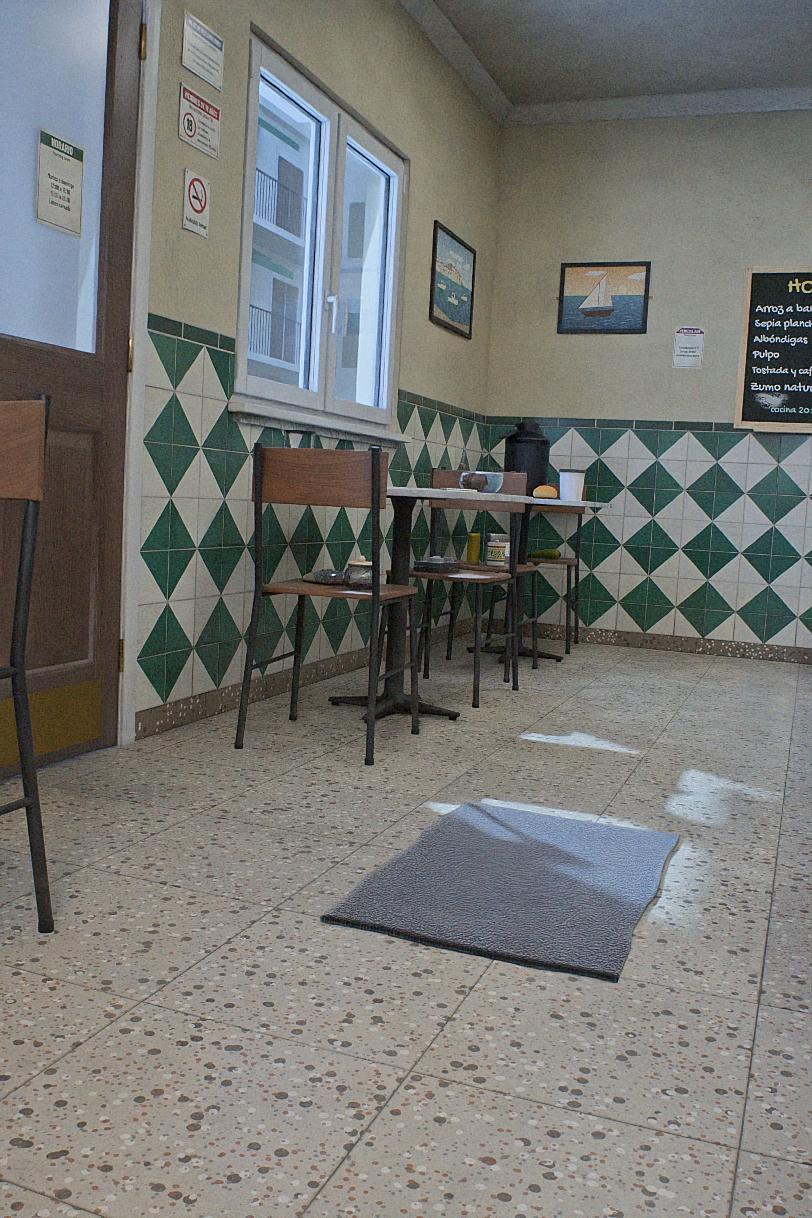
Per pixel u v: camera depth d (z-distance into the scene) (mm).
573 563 5271
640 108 5396
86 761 2760
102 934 1702
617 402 5585
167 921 1770
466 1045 1414
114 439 2810
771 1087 1337
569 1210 1081
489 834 2314
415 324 4754
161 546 3055
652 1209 1087
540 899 1945
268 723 3336
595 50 4840
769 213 5243
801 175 5176
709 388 5413
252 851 2142
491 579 3823
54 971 1560
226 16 3111
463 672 4534
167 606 3112
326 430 3952
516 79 5240
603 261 5554
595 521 5673
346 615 4319
